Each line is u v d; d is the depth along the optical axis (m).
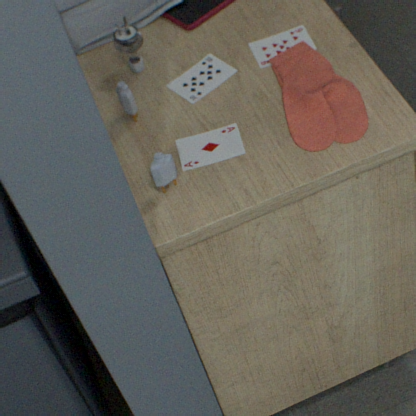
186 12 1.437
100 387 1.773
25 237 1.560
